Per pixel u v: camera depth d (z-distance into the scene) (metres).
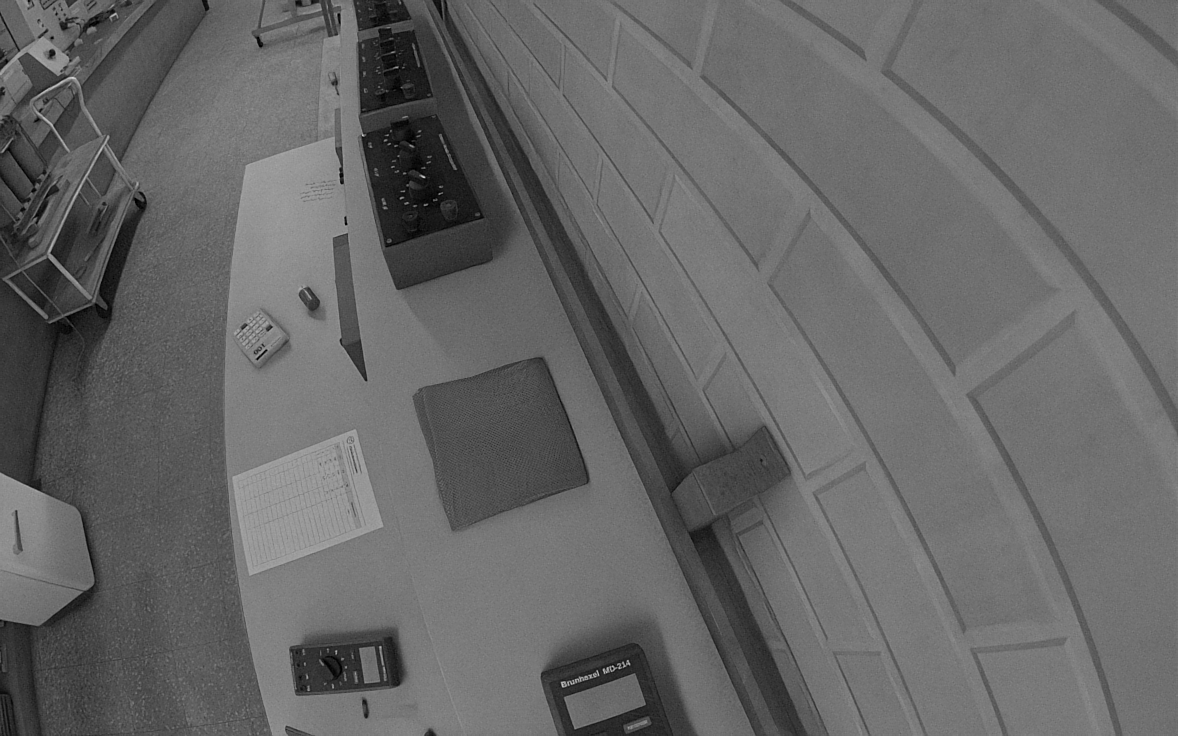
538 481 0.437
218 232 2.229
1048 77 0.096
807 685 0.355
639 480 0.460
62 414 1.580
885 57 0.155
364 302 0.538
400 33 0.768
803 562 0.328
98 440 1.558
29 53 1.537
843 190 0.207
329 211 1.185
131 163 2.568
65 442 1.517
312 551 0.760
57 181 1.615
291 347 0.966
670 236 0.391
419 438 0.462
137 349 1.816
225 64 3.352
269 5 4.205
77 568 1.171
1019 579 0.151
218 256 2.141
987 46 0.112
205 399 1.739
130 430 1.612
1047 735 0.127
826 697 0.327
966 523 0.180
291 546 0.758
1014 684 0.151
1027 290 0.132
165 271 2.068
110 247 1.912
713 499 0.350
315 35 3.599
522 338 0.531
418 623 0.724
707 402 0.416
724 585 0.485
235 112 2.878
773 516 0.356
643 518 0.442
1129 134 0.077
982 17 0.108
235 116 2.847
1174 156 0.065
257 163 1.288
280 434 0.864
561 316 0.550
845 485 0.265
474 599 0.391
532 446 0.462
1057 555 0.132
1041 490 0.139
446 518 0.425
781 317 0.286
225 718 1.140
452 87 0.799
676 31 0.282
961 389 0.173
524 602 0.394
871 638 0.262
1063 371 0.123
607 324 0.617
